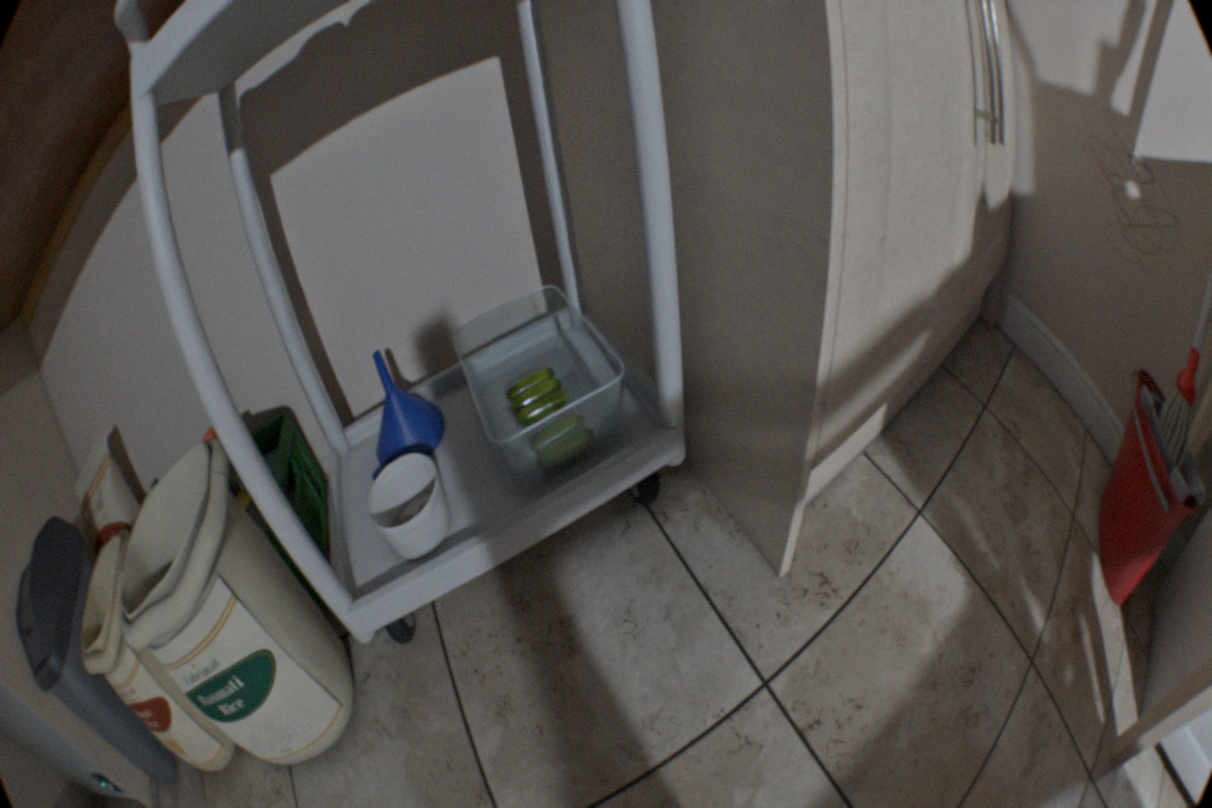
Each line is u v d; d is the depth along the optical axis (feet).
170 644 0.717
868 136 0.869
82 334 0.835
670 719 1.456
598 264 2.451
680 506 2.083
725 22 0.942
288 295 2.010
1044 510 1.420
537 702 1.569
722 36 0.980
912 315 1.437
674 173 1.482
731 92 1.060
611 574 1.910
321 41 1.460
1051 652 0.913
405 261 2.322
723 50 1.005
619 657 1.655
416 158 2.087
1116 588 0.656
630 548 1.981
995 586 1.340
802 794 1.140
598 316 2.746
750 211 1.207
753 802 1.175
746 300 1.385
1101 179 0.752
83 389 0.942
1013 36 1.076
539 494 1.698
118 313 1.139
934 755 1.010
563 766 1.386
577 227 2.543
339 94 1.681
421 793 1.313
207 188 1.405
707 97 1.158
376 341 2.435
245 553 1.098
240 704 0.967
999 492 1.640
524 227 2.590
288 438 2.059
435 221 2.309
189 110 1.068
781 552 1.669
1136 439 0.612
